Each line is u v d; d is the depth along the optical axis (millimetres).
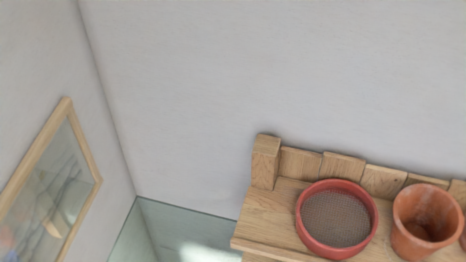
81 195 1084
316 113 967
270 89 952
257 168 1037
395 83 848
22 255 882
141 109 1121
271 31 839
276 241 1010
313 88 917
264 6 802
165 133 1169
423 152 964
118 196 1328
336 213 1034
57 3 848
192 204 1408
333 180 1044
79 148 1031
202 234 1547
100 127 1134
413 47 778
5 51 736
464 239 956
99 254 1274
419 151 966
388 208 1055
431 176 1015
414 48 779
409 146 963
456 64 777
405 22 746
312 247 979
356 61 836
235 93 989
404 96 865
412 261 966
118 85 1076
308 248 995
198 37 898
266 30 841
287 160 1060
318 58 856
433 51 771
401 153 986
